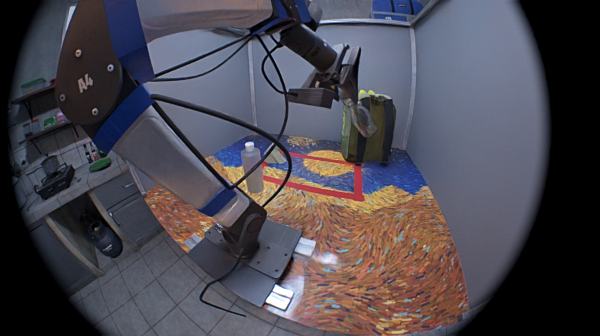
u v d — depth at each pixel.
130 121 0.079
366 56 0.670
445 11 0.190
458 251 0.104
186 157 0.132
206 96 0.714
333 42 0.727
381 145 0.581
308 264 0.236
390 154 0.551
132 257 0.567
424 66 0.446
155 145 0.106
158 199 0.407
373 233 0.280
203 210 0.149
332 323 0.099
